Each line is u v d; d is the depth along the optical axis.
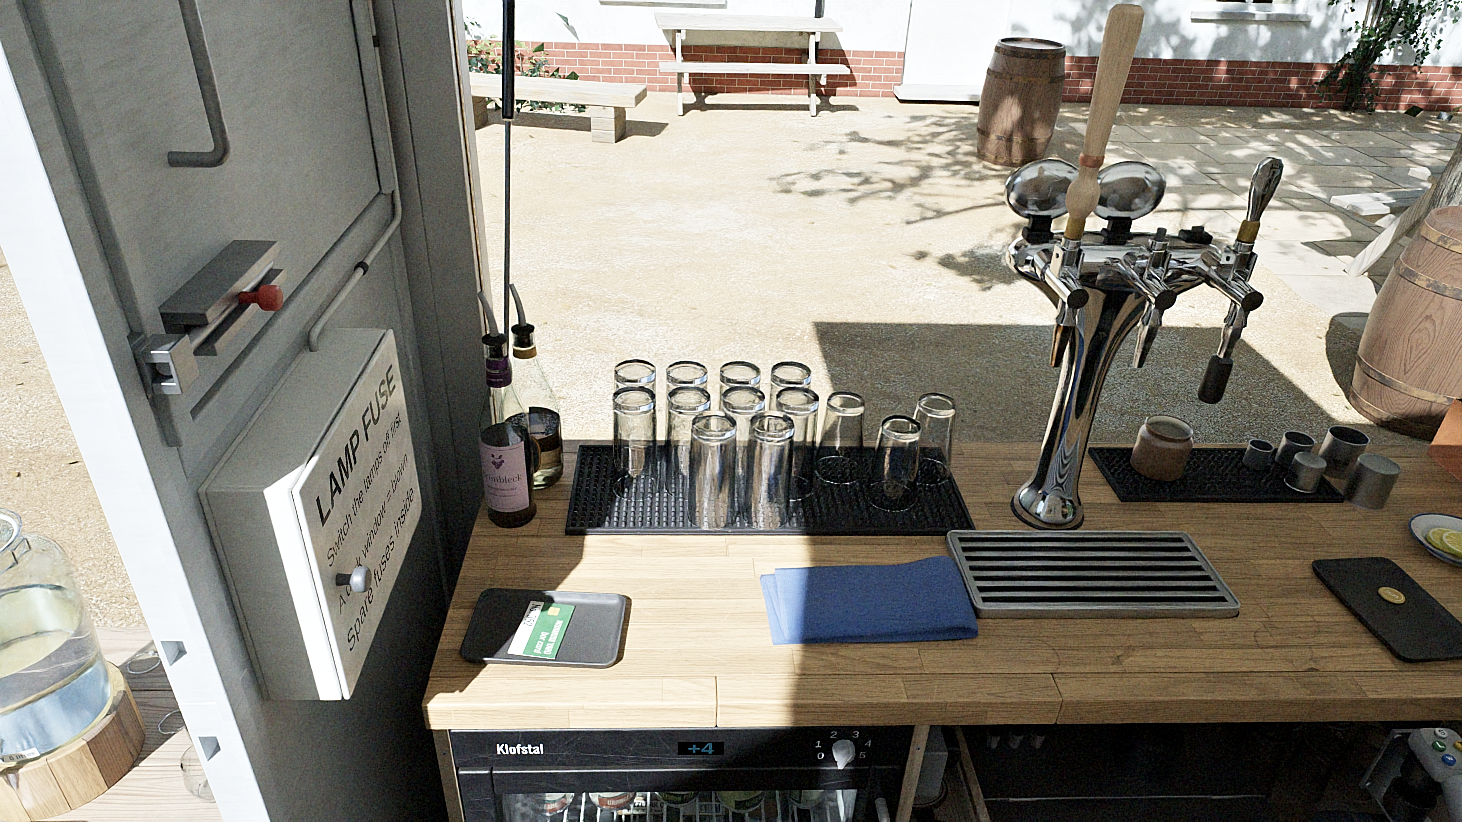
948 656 1.072
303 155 0.903
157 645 0.714
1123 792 1.419
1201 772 1.455
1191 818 1.383
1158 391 4.428
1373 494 1.331
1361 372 4.258
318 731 0.958
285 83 0.860
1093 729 1.520
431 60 1.106
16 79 0.489
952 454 1.433
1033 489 1.284
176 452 0.669
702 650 1.067
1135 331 4.982
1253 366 4.684
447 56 1.104
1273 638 1.114
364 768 1.103
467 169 1.192
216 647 0.709
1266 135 8.680
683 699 1.005
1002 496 1.343
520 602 1.120
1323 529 1.301
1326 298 5.443
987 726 1.528
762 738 1.047
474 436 1.380
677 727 1.035
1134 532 1.252
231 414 0.751
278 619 0.778
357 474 0.845
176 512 0.650
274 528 0.729
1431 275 3.873
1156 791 1.423
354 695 1.066
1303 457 1.359
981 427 4.099
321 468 0.758
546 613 1.102
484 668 1.033
